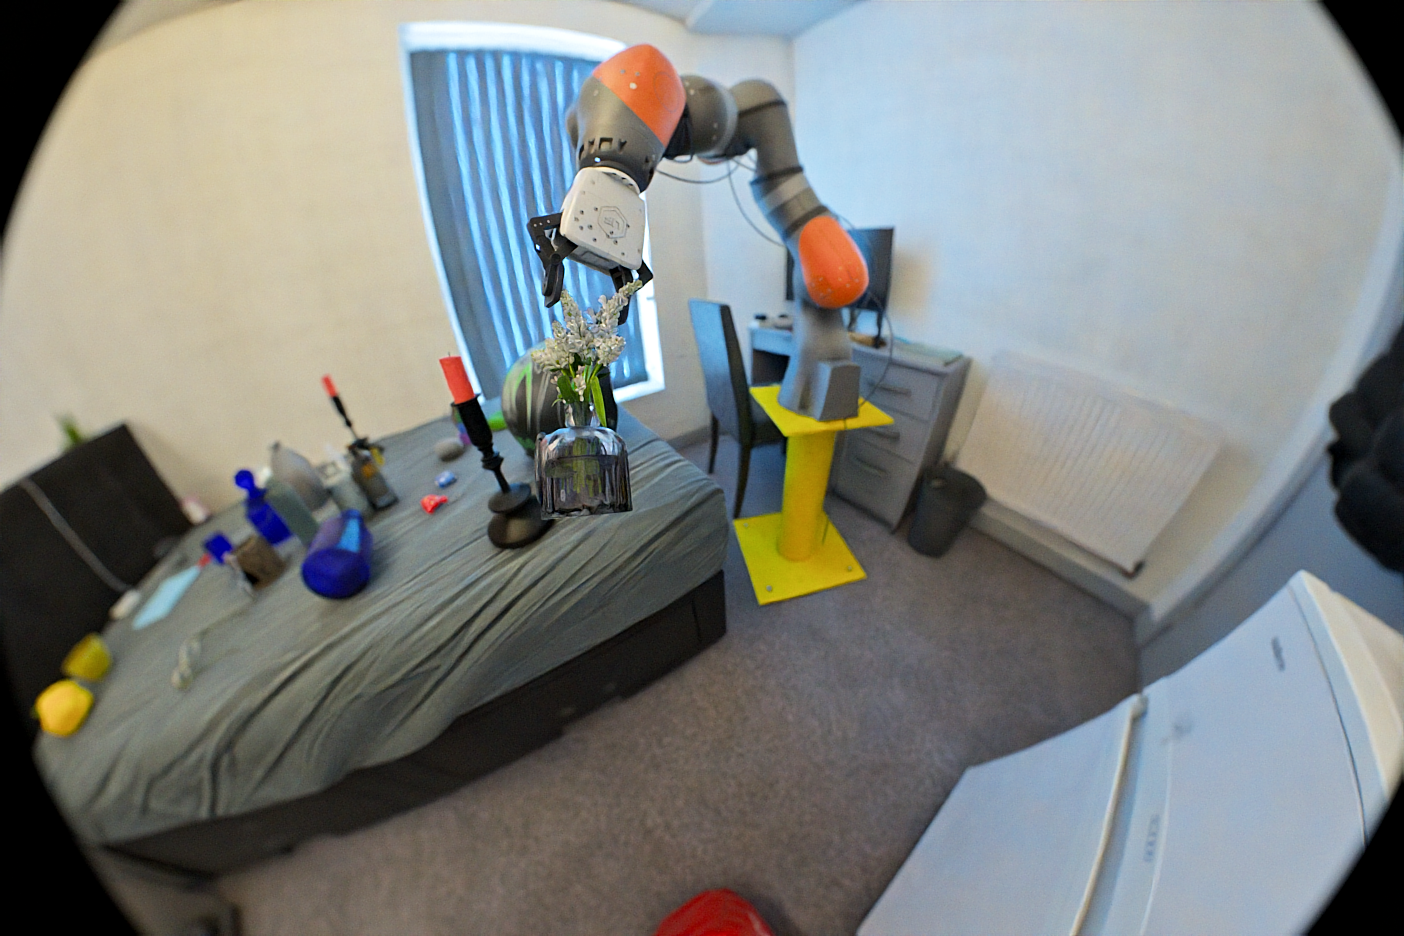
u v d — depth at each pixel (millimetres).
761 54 944
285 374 614
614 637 578
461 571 402
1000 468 1016
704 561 607
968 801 376
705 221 1426
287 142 329
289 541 412
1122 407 603
